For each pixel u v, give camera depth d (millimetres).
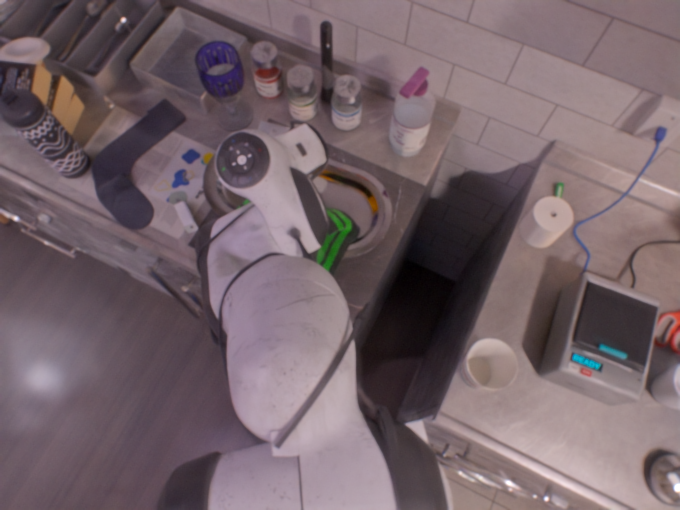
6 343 1870
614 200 1073
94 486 1710
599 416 927
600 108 935
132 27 1218
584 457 904
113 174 1086
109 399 1805
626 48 810
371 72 1120
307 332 383
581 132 1007
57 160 1012
